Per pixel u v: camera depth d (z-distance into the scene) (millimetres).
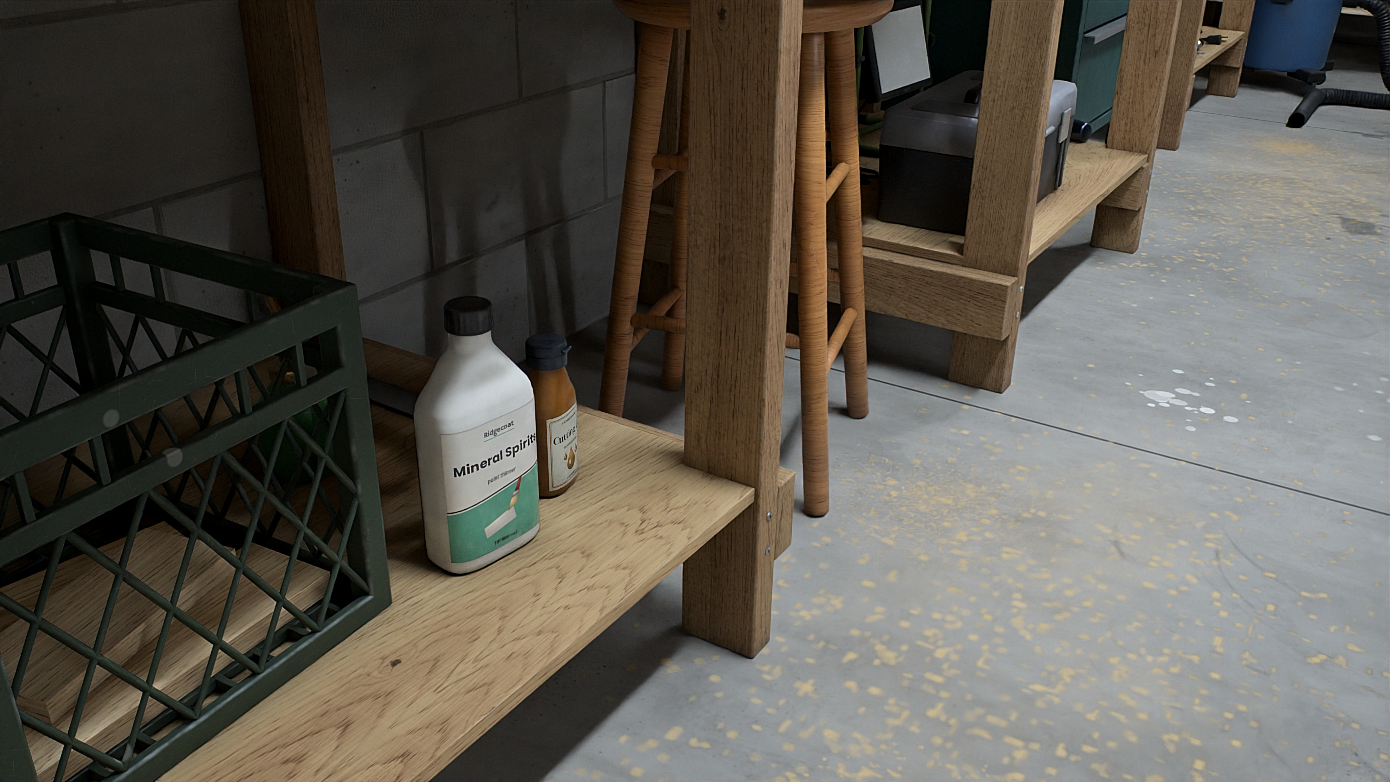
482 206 1742
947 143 1818
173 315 975
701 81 1034
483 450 990
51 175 1185
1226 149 3212
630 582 1022
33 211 1178
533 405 1028
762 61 996
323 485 1159
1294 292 2247
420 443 985
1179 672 1242
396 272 1627
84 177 1215
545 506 1130
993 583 1383
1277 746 1144
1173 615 1331
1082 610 1338
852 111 1527
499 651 936
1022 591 1369
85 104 1197
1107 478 1605
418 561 1045
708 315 1121
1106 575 1400
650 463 1207
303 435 857
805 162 1361
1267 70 4244
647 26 1364
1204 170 3016
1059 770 1113
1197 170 3015
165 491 1144
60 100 1174
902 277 1809
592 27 1856
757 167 1035
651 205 2039
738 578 1221
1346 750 1139
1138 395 1836
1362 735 1158
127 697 834
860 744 1141
